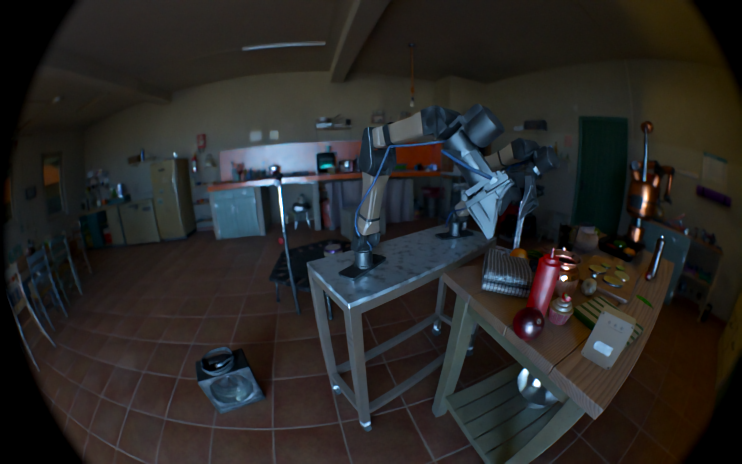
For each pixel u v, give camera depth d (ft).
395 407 3.340
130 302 4.750
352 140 14.482
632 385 2.215
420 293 6.994
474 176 1.355
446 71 12.658
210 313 5.385
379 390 3.717
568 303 1.410
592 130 7.740
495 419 2.298
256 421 2.720
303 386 3.681
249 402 3.010
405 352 4.692
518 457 1.283
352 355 2.282
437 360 3.660
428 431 2.822
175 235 10.477
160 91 8.142
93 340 2.437
